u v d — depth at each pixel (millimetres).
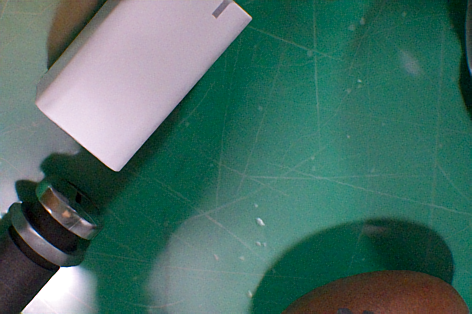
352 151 368
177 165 365
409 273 350
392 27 359
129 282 374
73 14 352
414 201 373
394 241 376
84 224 342
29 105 357
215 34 297
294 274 377
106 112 300
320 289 351
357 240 375
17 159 361
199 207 369
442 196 373
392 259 378
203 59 299
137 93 299
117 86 298
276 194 370
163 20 295
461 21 360
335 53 360
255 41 357
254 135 364
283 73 360
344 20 357
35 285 350
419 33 360
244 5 354
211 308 378
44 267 348
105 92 298
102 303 375
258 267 375
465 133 369
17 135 359
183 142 364
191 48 297
